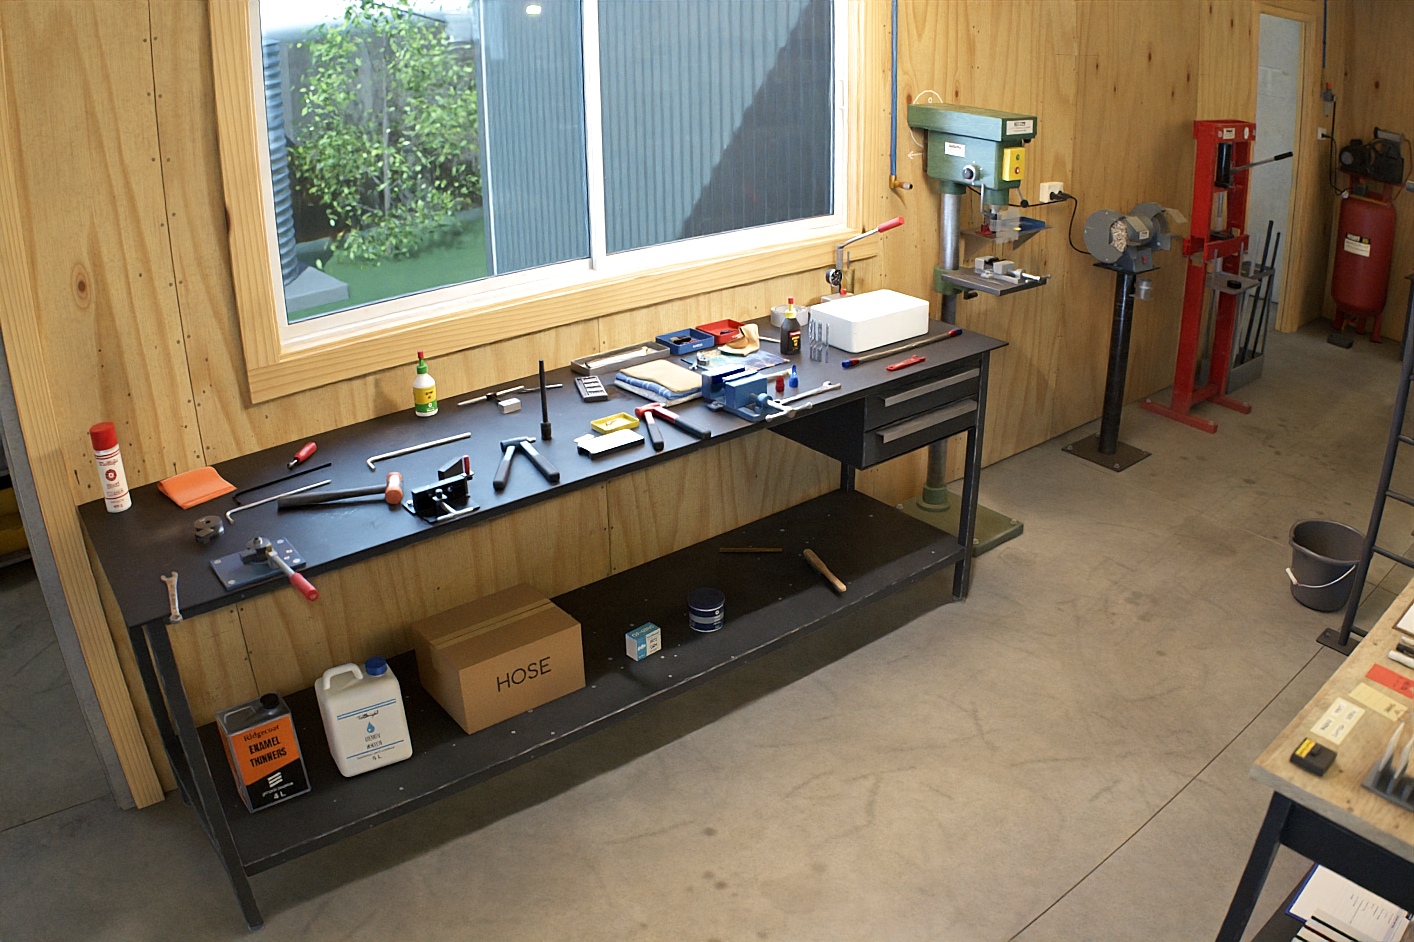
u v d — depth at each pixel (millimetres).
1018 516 4318
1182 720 3065
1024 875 2549
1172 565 3913
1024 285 3688
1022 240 4301
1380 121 6122
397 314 2909
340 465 2614
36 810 2709
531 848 2707
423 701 2920
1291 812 1569
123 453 2489
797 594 3404
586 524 3475
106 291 2337
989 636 3547
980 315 4372
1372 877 1466
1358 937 1668
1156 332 5367
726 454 3748
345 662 3085
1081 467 4726
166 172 2337
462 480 2414
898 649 3502
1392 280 6414
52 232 2204
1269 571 3832
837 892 2544
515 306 3045
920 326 3415
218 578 2116
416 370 2940
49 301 2252
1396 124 6028
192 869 2565
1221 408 5361
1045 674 3334
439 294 2987
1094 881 2502
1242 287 4923
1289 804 1545
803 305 3745
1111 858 2570
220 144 2381
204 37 2276
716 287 3463
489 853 2687
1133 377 5343
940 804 2818
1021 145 3584
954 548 3639
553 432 2768
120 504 2396
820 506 3945
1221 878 2450
